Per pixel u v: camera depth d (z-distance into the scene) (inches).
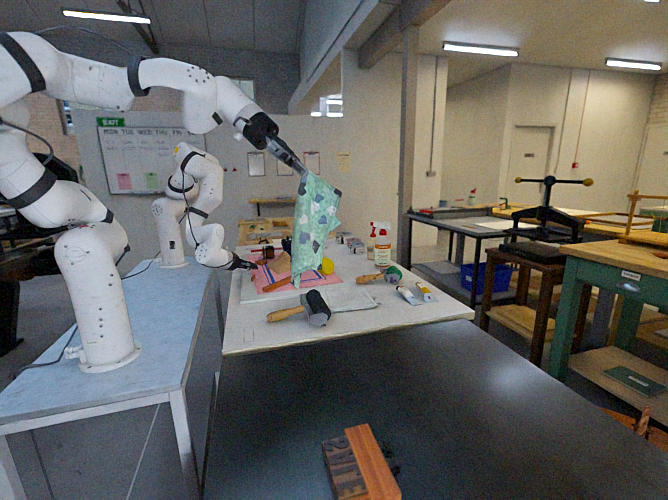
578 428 21.36
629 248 66.81
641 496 16.91
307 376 27.28
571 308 70.71
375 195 197.79
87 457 60.31
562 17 142.23
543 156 228.56
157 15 310.66
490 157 226.22
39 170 24.04
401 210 143.81
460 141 255.95
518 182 89.80
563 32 158.28
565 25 150.41
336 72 216.28
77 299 25.83
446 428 21.56
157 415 53.57
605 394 74.27
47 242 104.77
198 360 90.76
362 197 195.75
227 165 170.32
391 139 191.94
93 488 54.33
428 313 38.68
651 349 91.94
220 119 28.49
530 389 25.18
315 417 22.74
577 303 70.86
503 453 19.60
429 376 26.98
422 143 198.08
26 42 20.09
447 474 18.33
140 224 165.63
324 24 264.95
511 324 88.72
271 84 378.32
